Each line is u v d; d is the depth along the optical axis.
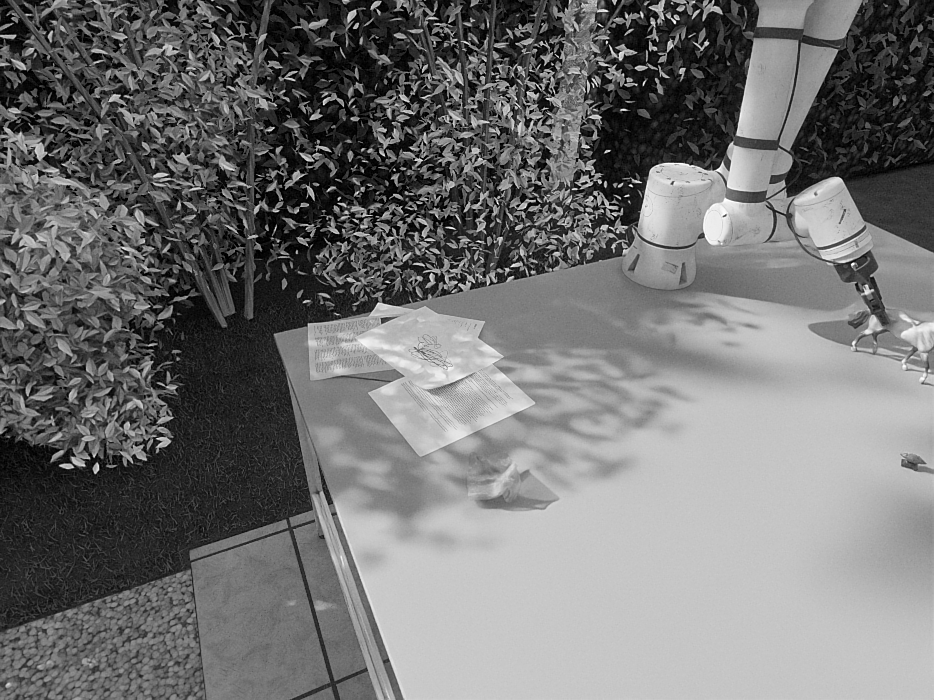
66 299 1.655
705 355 1.422
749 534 1.029
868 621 0.911
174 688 1.524
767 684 0.835
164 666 1.565
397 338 1.435
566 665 0.849
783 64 1.239
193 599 1.712
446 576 0.953
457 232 2.979
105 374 1.941
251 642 1.620
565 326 1.501
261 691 1.524
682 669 0.848
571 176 4.274
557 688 0.824
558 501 1.074
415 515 1.043
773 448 1.189
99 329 1.871
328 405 1.255
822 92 3.689
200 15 2.245
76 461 1.933
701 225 1.577
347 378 1.325
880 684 0.839
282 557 1.825
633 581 0.954
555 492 1.090
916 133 4.297
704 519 1.051
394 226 3.458
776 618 0.911
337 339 1.432
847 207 1.293
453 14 2.319
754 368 1.387
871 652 0.874
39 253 1.678
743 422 1.246
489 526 1.029
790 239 1.441
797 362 1.409
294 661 1.584
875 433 1.230
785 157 1.501
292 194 3.100
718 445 1.192
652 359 1.405
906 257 1.832
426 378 1.323
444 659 0.851
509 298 1.596
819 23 1.271
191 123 2.119
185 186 2.243
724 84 3.275
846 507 1.079
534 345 1.436
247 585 1.750
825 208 1.297
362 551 0.985
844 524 1.050
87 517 1.918
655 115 3.270
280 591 1.738
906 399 1.315
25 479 2.027
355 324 1.479
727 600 0.932
